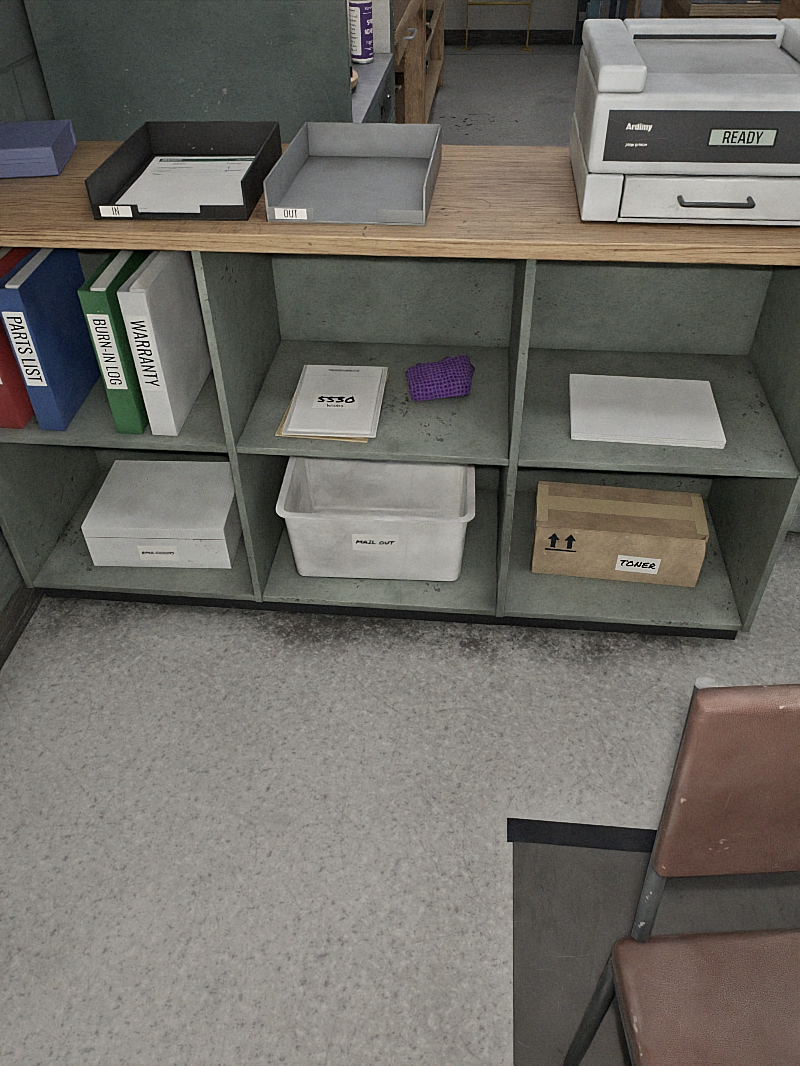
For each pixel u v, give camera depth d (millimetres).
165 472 1991
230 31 1736
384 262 1750
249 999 1303
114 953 1360
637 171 1224
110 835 1517
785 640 1839
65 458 2008
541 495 1866
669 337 1795
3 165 1478
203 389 1735
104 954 1359
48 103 1897
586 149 1252
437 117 4988
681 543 1764
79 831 1524
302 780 1596
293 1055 1243
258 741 1665
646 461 1517
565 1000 1290
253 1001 1301
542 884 1430
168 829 1524
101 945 1370
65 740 1675
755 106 1152
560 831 1502
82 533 2010
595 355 1812
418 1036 1260
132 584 1874
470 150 1570
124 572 1904
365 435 1577
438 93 5410
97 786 1594
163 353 1514
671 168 1215
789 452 1530
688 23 1346
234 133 1537
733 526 1843
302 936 1375
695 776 698
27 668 1818
